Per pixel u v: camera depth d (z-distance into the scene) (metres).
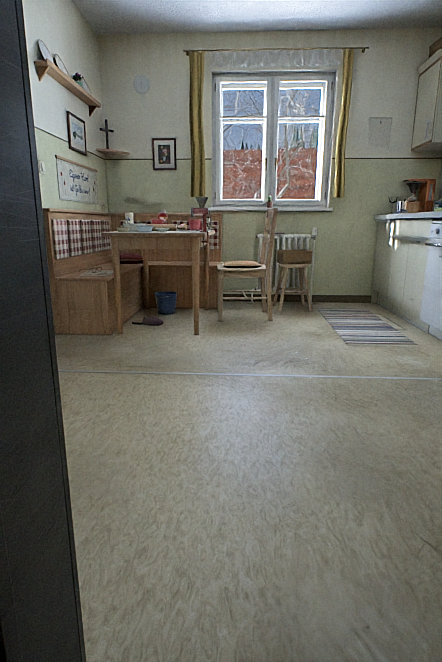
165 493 1.311
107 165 4.294
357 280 4.447
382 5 3.458
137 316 3.797
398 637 0.857
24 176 0.289
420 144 3.886
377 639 0.853
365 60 3.943
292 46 3.946
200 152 4.162
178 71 4.048
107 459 1.499
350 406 1.941
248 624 0.884
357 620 0.894
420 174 4.160
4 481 0.271
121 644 0.841
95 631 0.867
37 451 0.315
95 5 3.476
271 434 1.681
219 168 4.289
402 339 3.050
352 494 1.310
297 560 1.052
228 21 3.742
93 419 1.803
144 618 0.896
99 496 1.296
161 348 2.829
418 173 4.159
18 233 0.283
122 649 0.831
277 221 4.342
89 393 2.078
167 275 4.106
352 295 4.484
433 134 3.643
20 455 0.290
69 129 3.358
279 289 4.249
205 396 2.047
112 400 1.997
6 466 0.273
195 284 3.069
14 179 0.277
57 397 0.348
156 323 3.459
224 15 3.634
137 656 0.818
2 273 0.265
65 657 0.373
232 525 1.173
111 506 1.250
